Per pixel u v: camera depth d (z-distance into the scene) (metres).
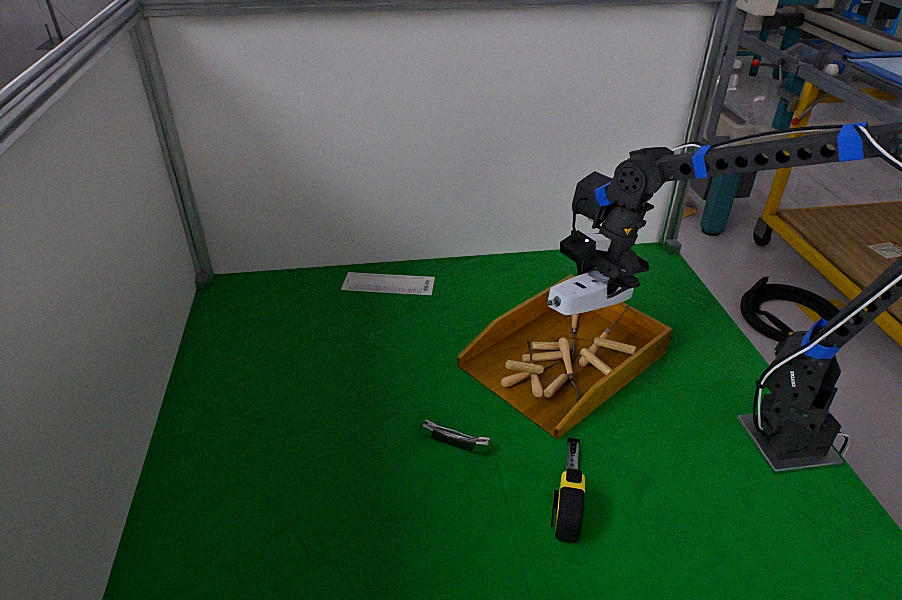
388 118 1.314
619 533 0.937
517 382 1.172
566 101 1.347
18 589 0.666
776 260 2.901
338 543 0.922
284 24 1.182
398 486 1.002
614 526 0.947
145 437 1.051
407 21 1.209
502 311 1.366
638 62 1.320
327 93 1.267
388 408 1.136
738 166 0.932
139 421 1.031
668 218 1.536
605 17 1.257
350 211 1.427
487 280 1.459
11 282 0.698
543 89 1.325
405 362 1.234
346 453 1.054
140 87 1.161
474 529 0.941
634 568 0.893
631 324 1.292
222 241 1.426
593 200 1.065
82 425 0.836
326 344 1.275
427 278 1.463
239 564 0.894
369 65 1.247
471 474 1.021
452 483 1.007
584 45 1.283
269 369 1.216
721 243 3.017
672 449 1.065
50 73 0.765
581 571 0.889
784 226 2.811
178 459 1.042
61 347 0.797
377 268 1.496
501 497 0.987
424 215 1.460
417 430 1.095
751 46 2.915
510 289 1.431
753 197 3.396
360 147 1.342
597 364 1.173
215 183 1.344
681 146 1.039
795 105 2.631
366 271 1.486
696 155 0.940
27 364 0.717
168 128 1.233
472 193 1.444
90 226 0.907
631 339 1.286
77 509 0.805
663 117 1.401
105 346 0.925
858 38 4.149
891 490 1.893
